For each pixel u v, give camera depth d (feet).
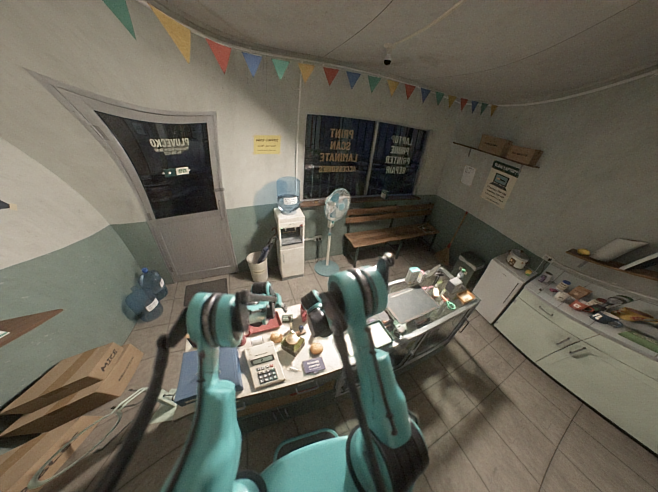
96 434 4.128
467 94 7.508
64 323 4.413
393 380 1.149
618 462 4.876
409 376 6.069
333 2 3.086
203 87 4.927
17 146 4.546
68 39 4.082
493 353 6.785
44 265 4.304
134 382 4.744
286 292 8.678
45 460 3.761
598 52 4.304
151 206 6.031
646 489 4.702
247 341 3.566
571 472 4.504
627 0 3.326
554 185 6.284
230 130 5.982
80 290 4.698
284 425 4.496
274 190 7.918
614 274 5.565
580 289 5.806
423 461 1.014
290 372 3.209
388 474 0.948
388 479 0.942
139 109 4.652
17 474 3.648
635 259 5.316
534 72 4.770
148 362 5.143
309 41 4.525
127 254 6.242
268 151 6.969
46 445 3.805
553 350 5.727
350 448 1.408
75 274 4.666
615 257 5.322
